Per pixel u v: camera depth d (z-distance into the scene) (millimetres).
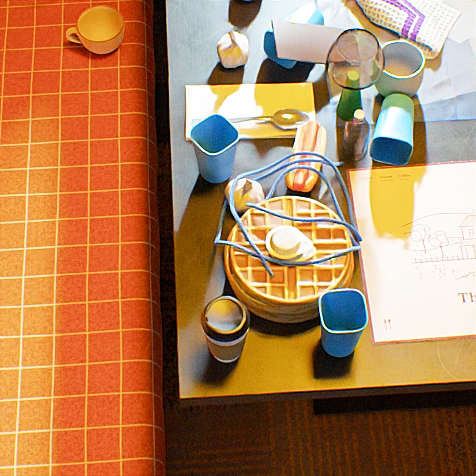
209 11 2023
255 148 1870
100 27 2379
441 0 2026
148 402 1968
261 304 1662
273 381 1657
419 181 1832
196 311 1717
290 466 2354
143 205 2173
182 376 1663
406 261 1756
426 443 2377
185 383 1657
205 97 1919
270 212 1704
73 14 2417
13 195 2185
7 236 2138
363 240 1776
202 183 1835
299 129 1852
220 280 1744
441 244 1771
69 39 2340
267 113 1901
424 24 1982
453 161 1853
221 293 1732
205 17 2016
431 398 2420
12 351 2017
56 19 2411
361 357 1675
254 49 1977
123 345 2020
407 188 1825
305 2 2031
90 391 1975
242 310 1598
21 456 1918
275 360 1674
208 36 1993
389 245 1771
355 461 2358
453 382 1656
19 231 2143
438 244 1771
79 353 2014
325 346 1658
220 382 1657
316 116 1902
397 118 1827
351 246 1693
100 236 2135
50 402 1967
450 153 1861
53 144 2247
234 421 2406
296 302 1641
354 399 2420
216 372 1665
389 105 1847
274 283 1657
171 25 2007
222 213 1799
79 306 2061
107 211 2164
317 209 1722
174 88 1935
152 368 2006
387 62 1925
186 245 1776
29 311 2057
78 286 2081
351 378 1658
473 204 1808
